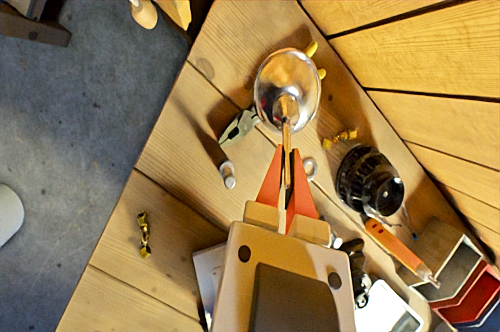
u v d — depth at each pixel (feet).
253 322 0.237
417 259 1.398
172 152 1.363
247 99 1.377
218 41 1.266
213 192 1.479
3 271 4.061
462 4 0.695
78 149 3.825
